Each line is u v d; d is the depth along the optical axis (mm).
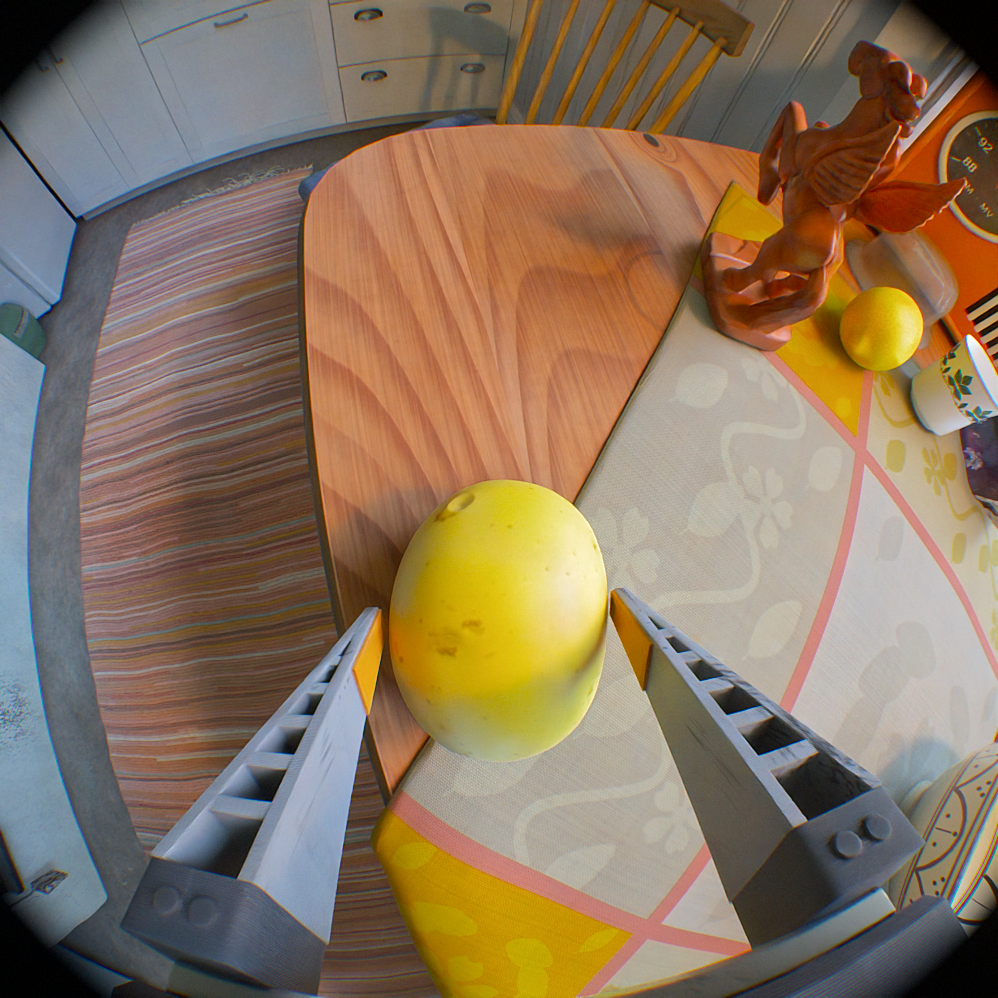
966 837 83
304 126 1106
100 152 796
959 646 183
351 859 715
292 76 900
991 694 178
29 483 802
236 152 1124
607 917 132
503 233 207
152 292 977
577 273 205
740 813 50
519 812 141
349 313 185
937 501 205
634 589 169
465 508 117
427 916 124
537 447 179
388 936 666
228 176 1123
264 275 1022
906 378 226
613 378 192
